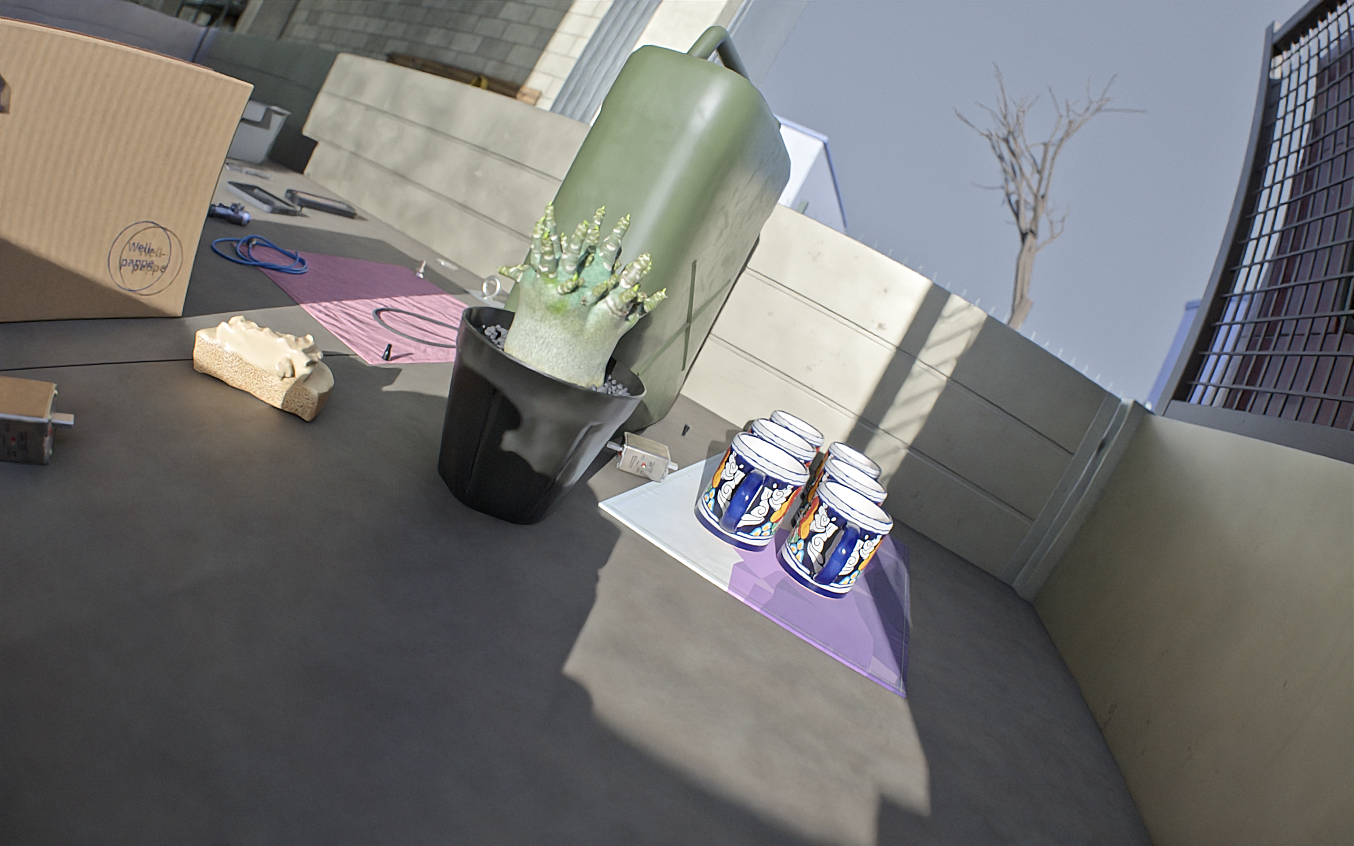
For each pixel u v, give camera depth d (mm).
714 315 806
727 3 1846
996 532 957
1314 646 257
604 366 438
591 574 408
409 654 251
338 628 238
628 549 469
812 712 365
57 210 217
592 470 581
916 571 774
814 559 544
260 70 1504
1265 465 443
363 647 237
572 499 502
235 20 3513
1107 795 373
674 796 247
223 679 169
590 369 420
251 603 214
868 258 989
